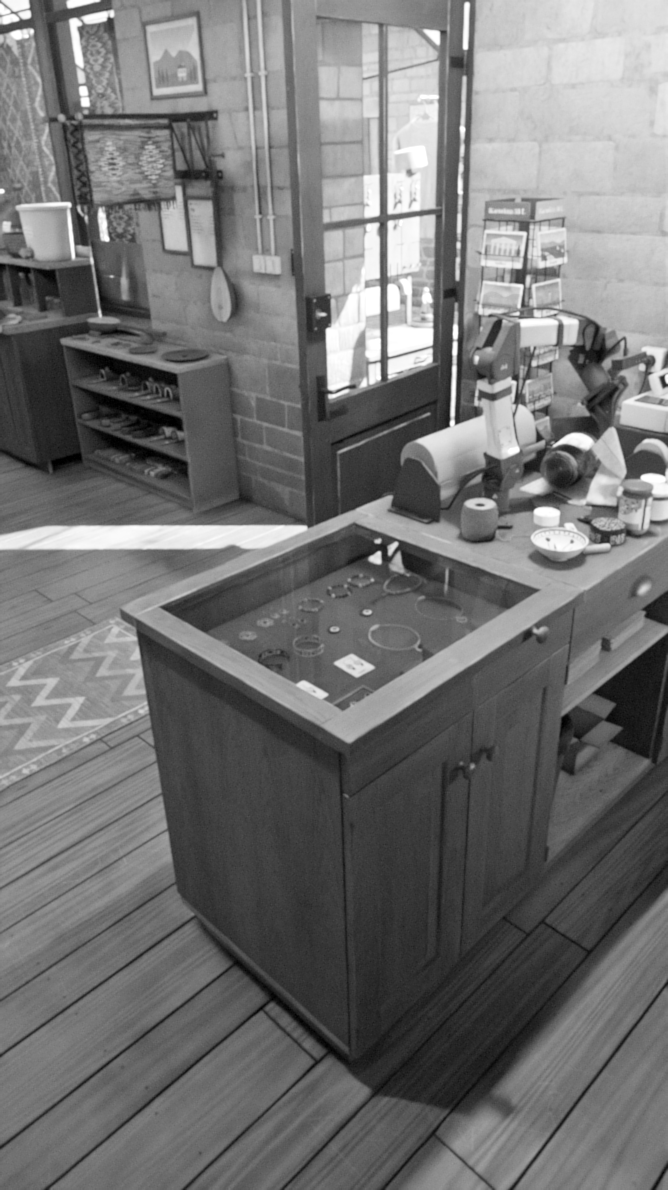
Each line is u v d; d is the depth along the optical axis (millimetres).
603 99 2656
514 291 2689
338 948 1633
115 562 4098
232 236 4076
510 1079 1799
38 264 4902
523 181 2936
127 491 4936
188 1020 1943
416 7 2681
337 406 2920
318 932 1668
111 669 3250
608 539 1928
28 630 3544
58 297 5118
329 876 1561
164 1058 1864
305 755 1475
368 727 1367
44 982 2043
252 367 4310
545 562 1872
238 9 3567
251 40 3575
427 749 1558
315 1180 1636
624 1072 1804
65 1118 1755
